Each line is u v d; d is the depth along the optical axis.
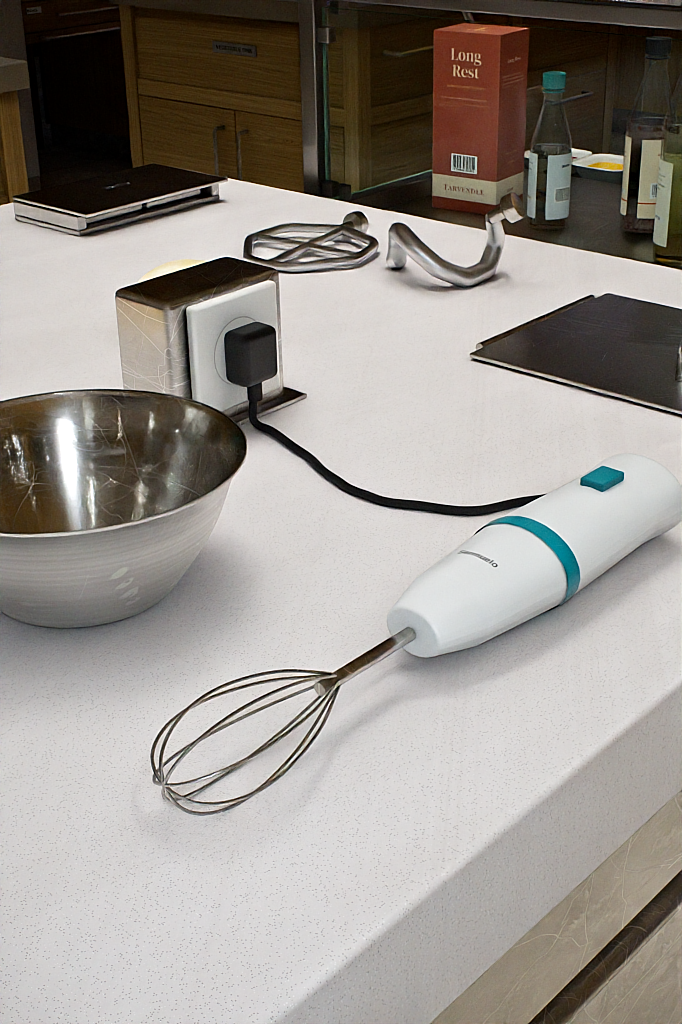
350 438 1.022
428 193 1.887
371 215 1.589
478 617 0.730
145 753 0.682
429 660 0.752
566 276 1.368
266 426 1.030
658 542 0.869
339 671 0.692
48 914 0.583
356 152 3.642
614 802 0.710
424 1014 0.621
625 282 1.347
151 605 0.800
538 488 0.941
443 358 1.168
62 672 0.748
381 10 3.522
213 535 0.888
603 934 0.826
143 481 0.883
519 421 1.045
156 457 0.880
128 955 0.561
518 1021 0.770
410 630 0.726
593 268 1.390
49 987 0.547
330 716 0.707
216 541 0.880
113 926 0.576
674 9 1.343
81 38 6.023
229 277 1.026
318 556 0.860
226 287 1.011
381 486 0.948
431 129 3.853
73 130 6.277
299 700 0.721
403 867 0.605
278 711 0.712
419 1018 0.618
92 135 6.200
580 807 0.681
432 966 0.614
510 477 0.957
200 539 0.781
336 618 0.793
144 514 0.879
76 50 6.072
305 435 1.028
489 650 0.760
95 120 6.146
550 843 0.668
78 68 6.104
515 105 1.760
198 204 1.645
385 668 0.746
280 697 0.723
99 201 1.556
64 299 1.330
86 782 0.662
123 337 1.016
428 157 3.877
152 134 4.149
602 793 0.696
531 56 4.080
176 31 3.953
